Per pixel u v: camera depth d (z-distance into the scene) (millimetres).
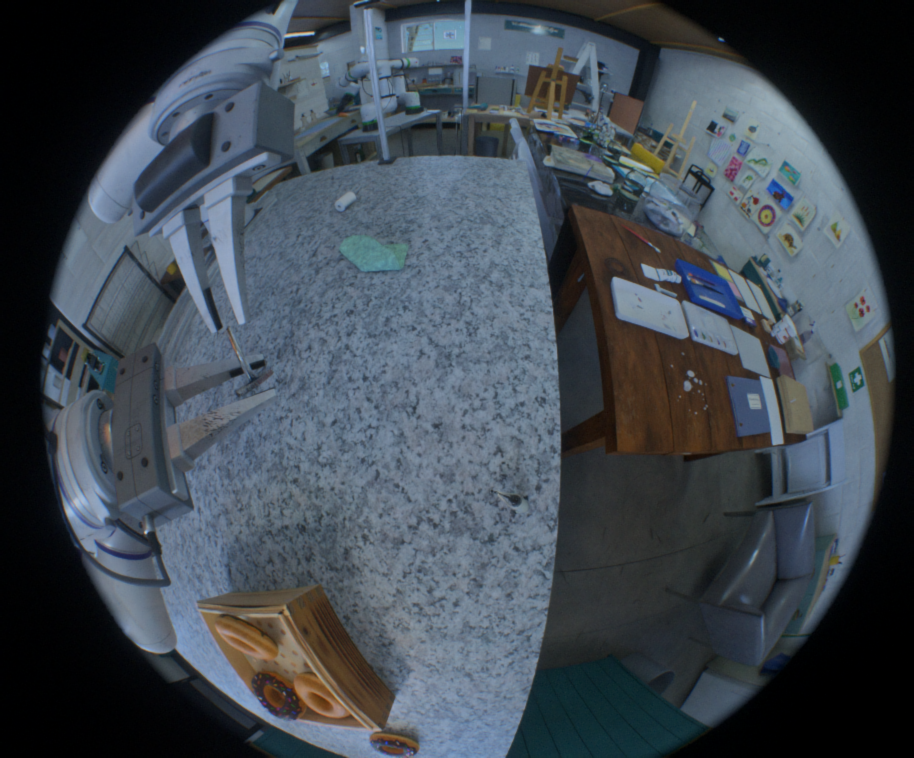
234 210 85
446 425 369
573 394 1287
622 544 984
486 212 573
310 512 310
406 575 284
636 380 458
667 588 839
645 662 551
